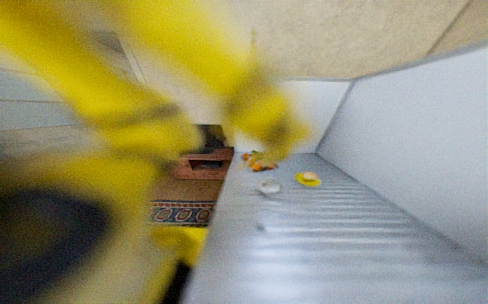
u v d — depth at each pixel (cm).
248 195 53.5
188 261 50.3
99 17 6.5
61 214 7.8
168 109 17.8
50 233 7.3
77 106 16.0
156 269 20.4
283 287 25.9
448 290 26.1
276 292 25.1
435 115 40.2
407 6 81.8
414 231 39.0
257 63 8.8
